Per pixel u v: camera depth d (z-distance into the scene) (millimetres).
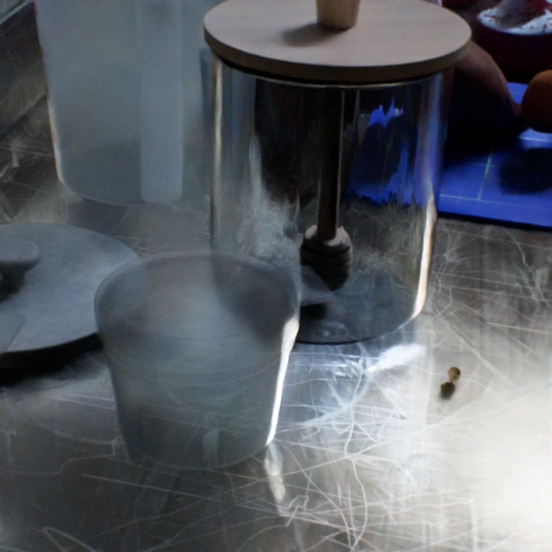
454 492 407
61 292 503
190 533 385
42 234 551
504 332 504
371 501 402
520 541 386
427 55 429
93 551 376
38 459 418
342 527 390
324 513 396
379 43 440
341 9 451
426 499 404
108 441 428
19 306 491
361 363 479
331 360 481
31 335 471
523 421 446
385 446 430
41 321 481
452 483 412
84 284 510
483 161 666
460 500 404
